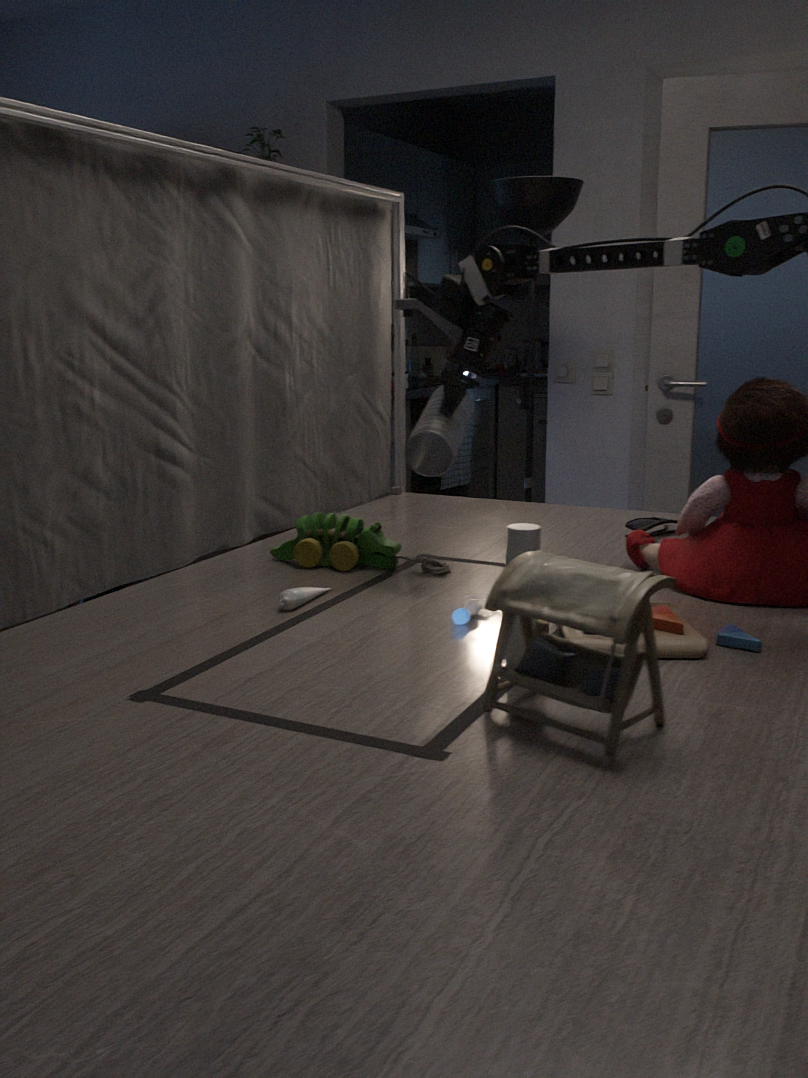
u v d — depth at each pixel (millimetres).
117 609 1454
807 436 1437
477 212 6229
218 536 1811
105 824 838
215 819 845
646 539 1661
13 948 674
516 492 6213
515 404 6103
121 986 635
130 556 1597
